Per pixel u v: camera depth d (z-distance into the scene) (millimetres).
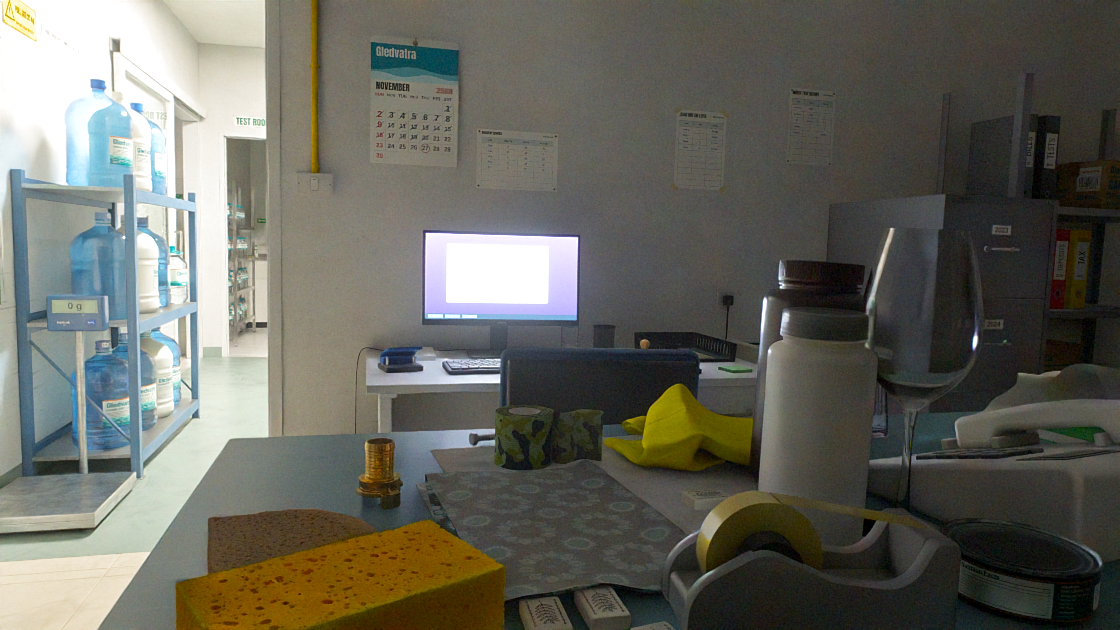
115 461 3588
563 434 695
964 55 3080
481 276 2463
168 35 5560
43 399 3428
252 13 5663
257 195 9560
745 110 2854
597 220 2745
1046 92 3204
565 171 2696
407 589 354
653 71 2745
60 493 2898
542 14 2620
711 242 2871
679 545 430
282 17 2408
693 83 2789
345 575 366
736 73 2829
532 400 1519
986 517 538
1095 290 3349
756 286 2939
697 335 2823
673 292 2851
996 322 2482
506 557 475
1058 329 3347
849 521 494
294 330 2511
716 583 380
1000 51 3124
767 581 381
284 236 2474
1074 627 415
